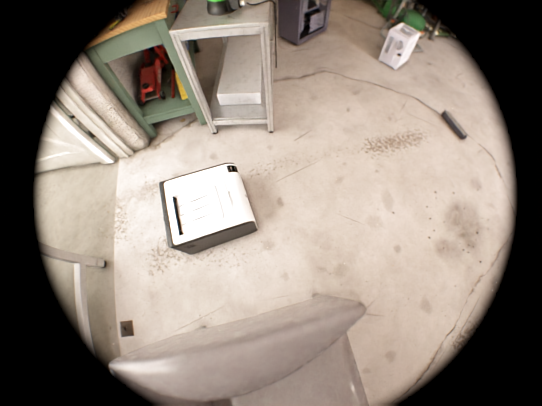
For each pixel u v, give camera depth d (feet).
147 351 1.684
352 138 5.080
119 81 3.789
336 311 1.586
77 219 4.421
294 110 5.476
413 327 3.447
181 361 1.429
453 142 5.005
